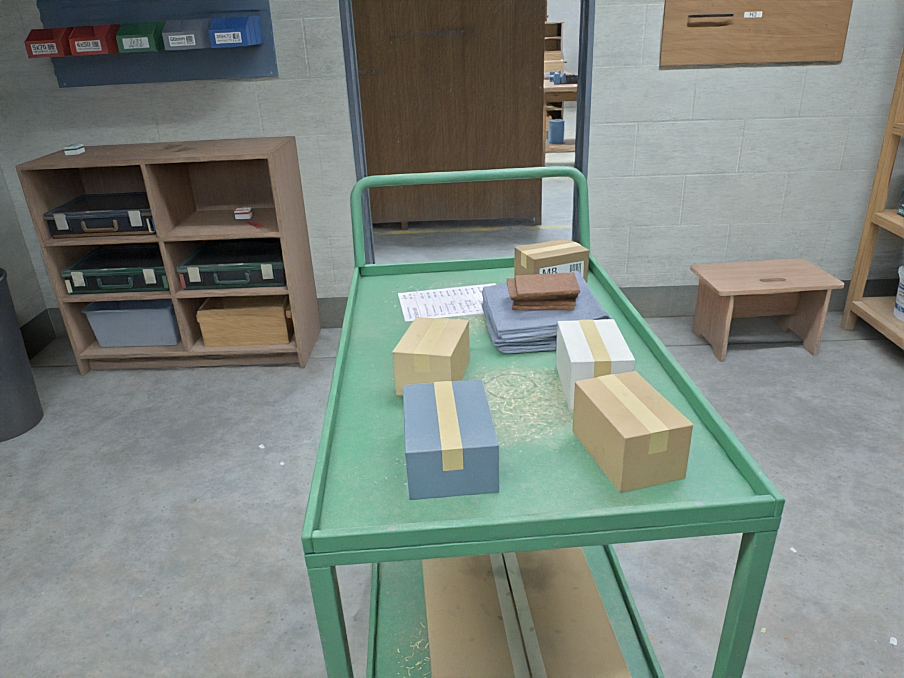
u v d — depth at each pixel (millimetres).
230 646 1565
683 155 2815
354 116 2746
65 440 2391
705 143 2792
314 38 2618
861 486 1992
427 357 979
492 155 4383
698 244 2990
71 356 3017
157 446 2336
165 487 2124
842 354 2749
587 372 935
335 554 724
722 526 744
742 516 740
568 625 1080
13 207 2912
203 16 2567
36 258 3027
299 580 1748
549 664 1016
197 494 2087
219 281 2678
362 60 4126
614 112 2739
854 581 1663
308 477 2146
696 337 2944
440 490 794
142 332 2816
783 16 2559
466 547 732
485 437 788
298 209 2804
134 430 2436
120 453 2305
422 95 4218
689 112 2737
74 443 2372
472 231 4522
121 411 2561
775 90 2696
